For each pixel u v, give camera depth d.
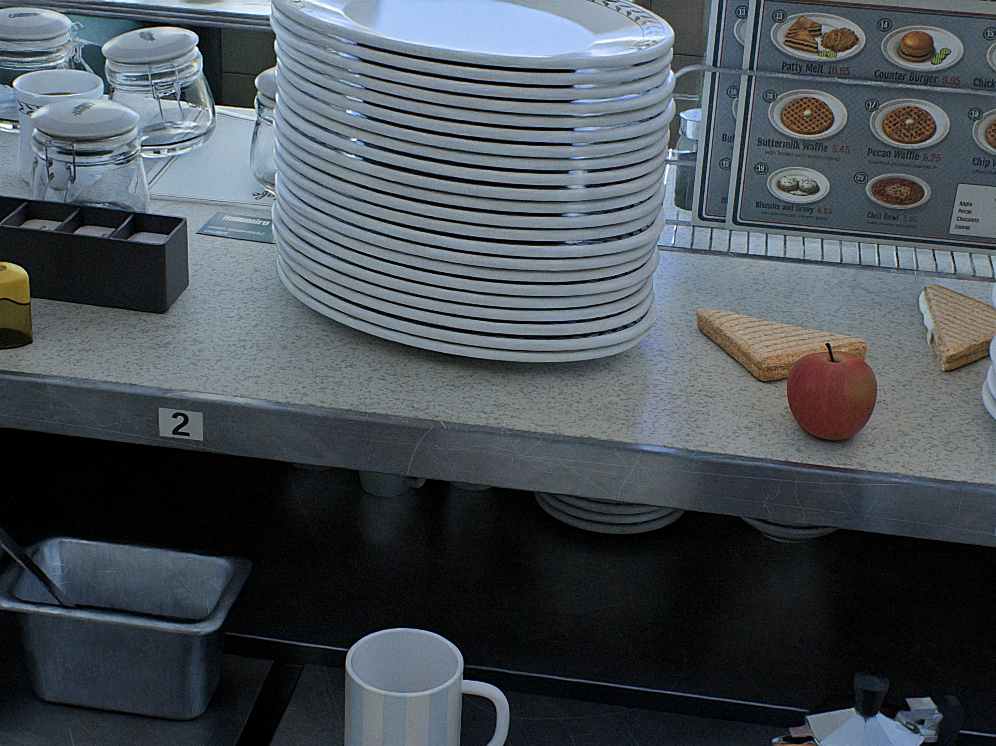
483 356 1.457
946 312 1.572
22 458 1.746
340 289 1.494
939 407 1.457
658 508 1.648
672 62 4.661
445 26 1.451
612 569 1.620
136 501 1.686
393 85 1.386
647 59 1.372
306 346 1.503
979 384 1.497
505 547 1.645
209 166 1.857
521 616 1.549
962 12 1.504
